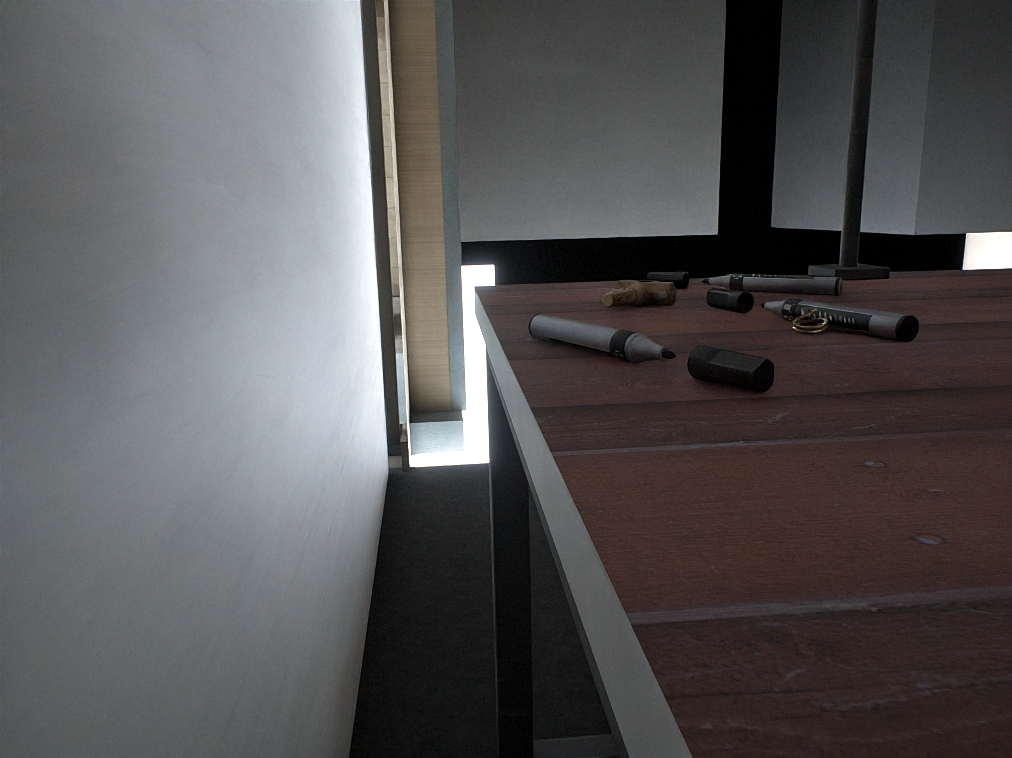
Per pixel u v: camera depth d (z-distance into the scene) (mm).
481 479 2505
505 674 875
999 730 121
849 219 799
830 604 160
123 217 417
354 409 1569
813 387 344
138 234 437
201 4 587
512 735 894
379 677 1459
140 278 437
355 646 1396
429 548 2006
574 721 1321
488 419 824
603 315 582
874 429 280
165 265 480
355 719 1340
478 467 2622
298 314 955
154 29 480
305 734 873
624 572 176
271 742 705
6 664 286
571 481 234
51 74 343
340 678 1180
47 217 333
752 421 293
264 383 745
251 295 708
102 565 371
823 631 150
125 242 418
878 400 319
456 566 1902
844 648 144
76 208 361
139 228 439
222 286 610
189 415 513
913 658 140
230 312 631
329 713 1056
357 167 1906
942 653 142
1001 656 140
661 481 233
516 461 820
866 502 213
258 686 666
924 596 162
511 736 894
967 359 395
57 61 349
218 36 633
